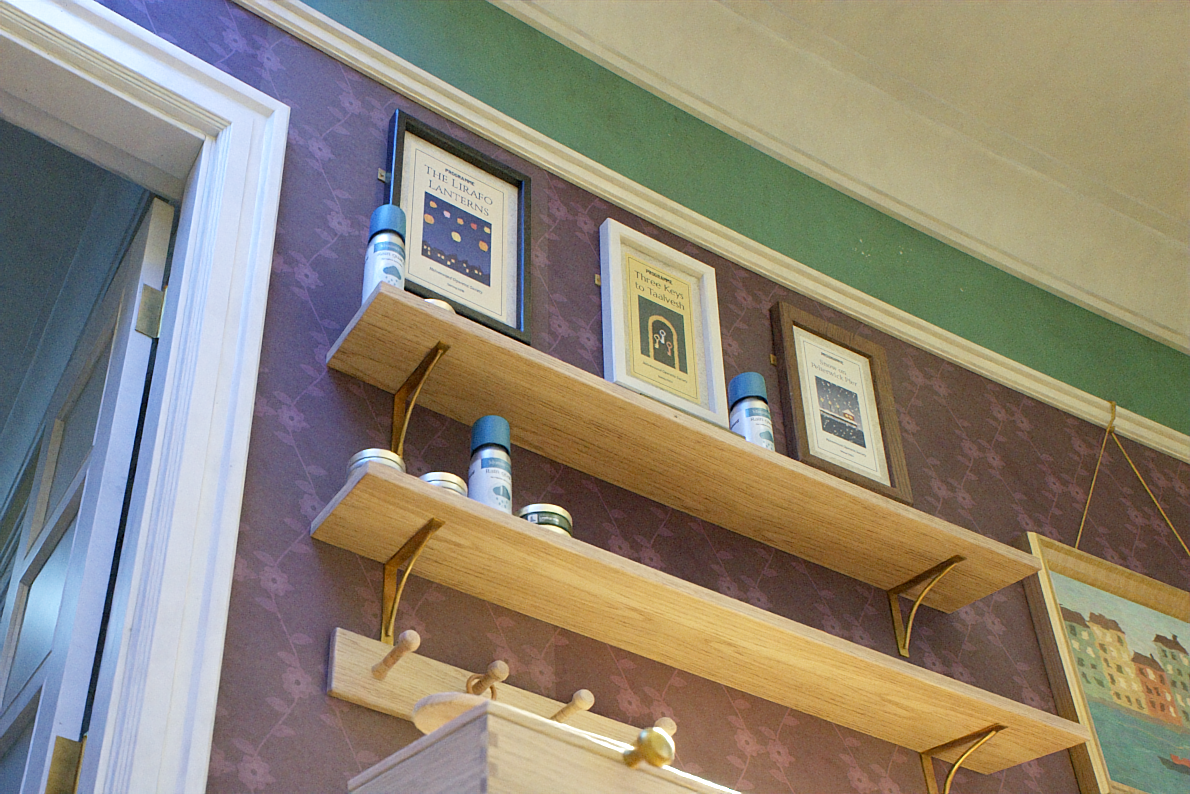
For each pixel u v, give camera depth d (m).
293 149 1.810
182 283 1.599
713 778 1.645
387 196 1.840
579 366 1.901
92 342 1.984
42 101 1.710
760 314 2.183
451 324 1.571
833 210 2.442
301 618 1.451
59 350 3.174
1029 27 2.362
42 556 1.855
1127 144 2.549
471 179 1.956
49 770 1.363
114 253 2.817
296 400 1.601
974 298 2.529
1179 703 2.176
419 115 1.983
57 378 3.214
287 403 1.592
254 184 1.714
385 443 1.642
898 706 1.743
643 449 1.745
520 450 1.759
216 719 1.337
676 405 1.925
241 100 1.771
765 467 1.760
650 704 1.654
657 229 2.153
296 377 1.619
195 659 1.336
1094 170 2.597
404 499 1.429
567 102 2.193
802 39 2.375
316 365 1.646
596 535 1.753
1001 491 2.266
